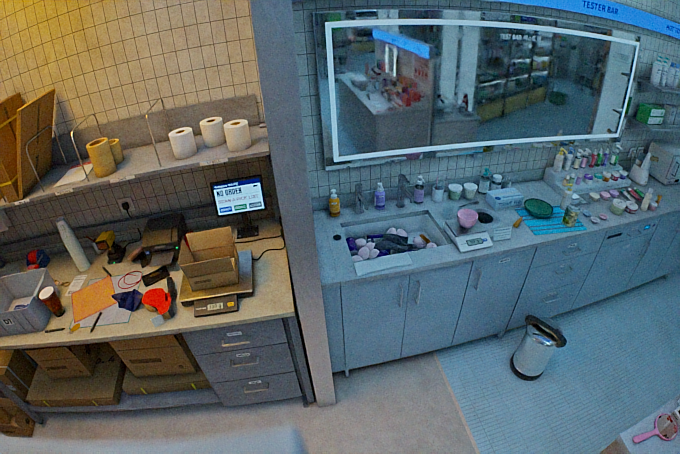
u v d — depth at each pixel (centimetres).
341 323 184.8
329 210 211.6
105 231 175.6
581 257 198.9
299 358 176.4
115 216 187.4
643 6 165.4
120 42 137.3
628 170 242.3
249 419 198.4
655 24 167.9
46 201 171.0
